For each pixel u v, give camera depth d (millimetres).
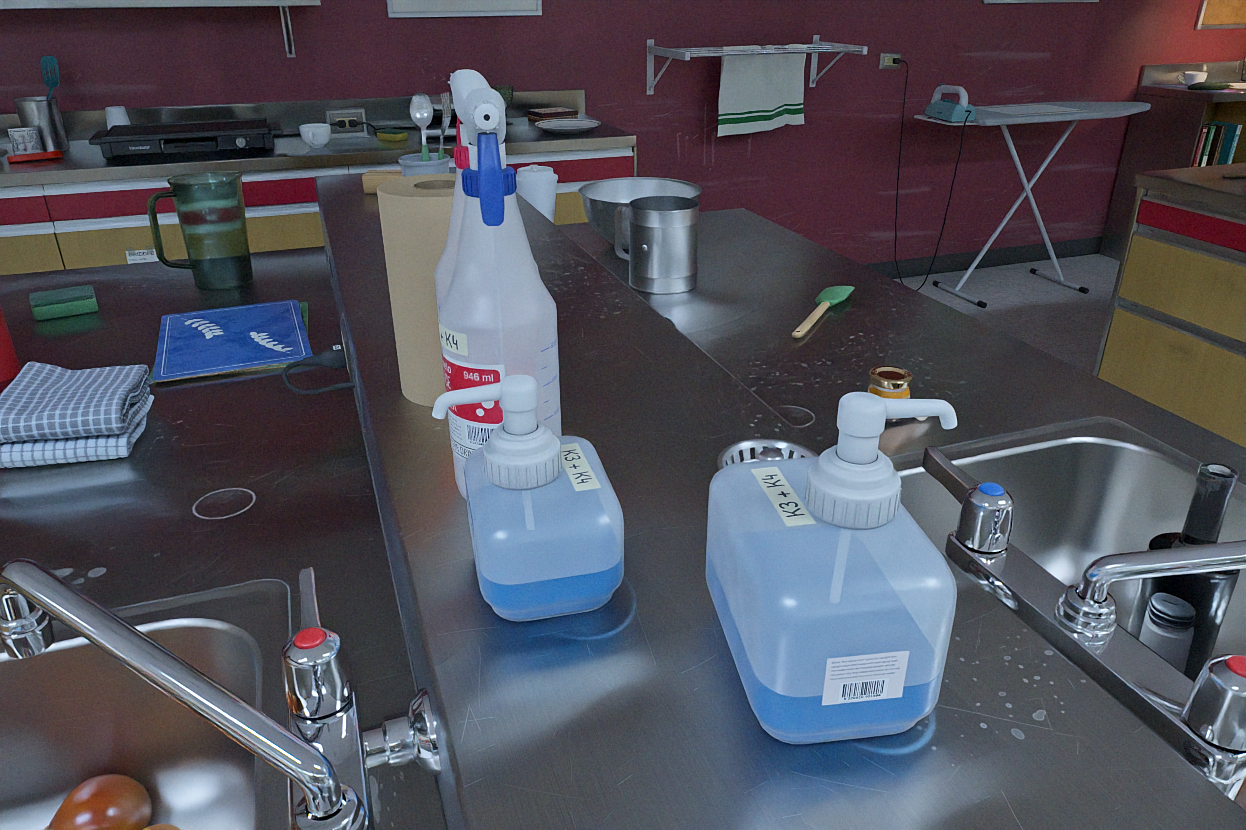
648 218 1557
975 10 4231
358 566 864
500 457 552
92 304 1525
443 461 749
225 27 3229
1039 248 4963
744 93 3804
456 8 3453
